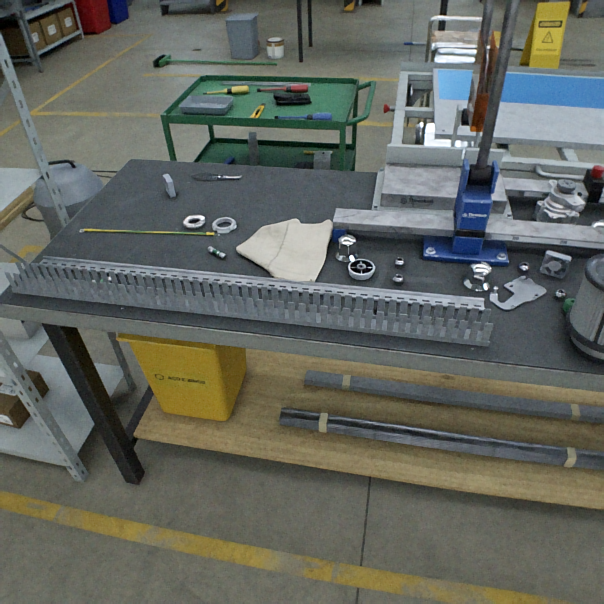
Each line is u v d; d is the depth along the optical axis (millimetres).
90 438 1810
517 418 1559
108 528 1554
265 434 1559
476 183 1027
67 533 1544
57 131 4002
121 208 1351
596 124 1766
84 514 1591
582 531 1468
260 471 1681
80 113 4275
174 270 1124
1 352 1244
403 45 5363
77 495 1642
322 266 1119
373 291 1044
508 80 2133
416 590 1377
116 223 1295
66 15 5991
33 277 1052
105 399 1399
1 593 1414
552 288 1027
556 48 4444
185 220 1265
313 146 2495
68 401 1791
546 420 1547
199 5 7509
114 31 6542
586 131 1722
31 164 3564
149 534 1535
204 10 7202
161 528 1549
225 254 1151
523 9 6589
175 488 1649
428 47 3114
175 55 5463
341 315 993
